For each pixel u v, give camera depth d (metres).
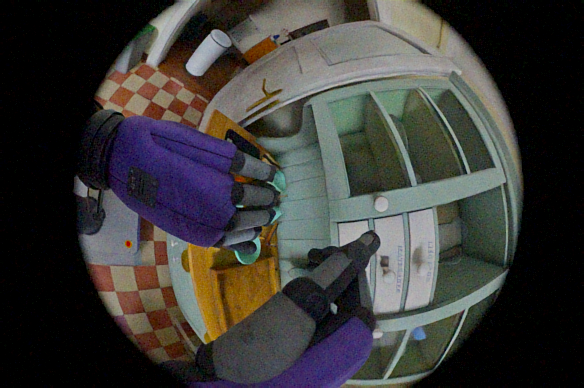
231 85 0.842
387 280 0.180
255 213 0.165
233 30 0.894
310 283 0.071
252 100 0.570
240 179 0.434
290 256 0.602
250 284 0.401
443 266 0.226
